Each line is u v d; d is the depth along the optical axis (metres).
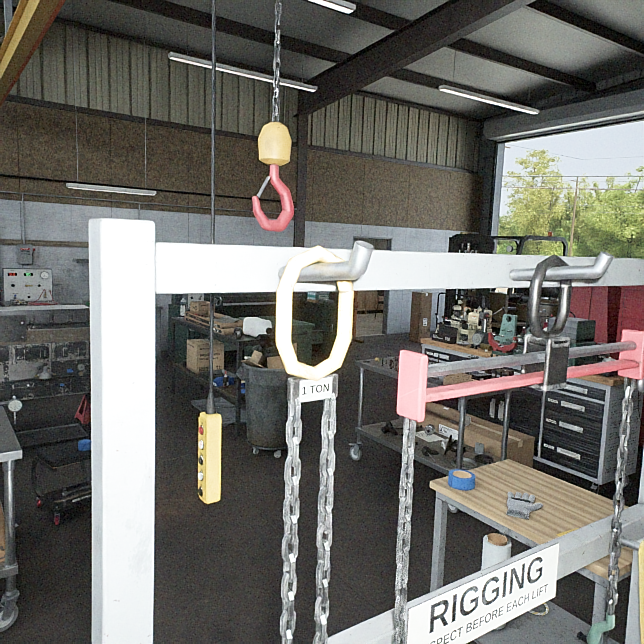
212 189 1.592
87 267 8.602
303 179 10.514
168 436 5.346
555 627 2.438
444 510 2.473
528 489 2.440
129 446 0.548
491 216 12.890
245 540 3.532
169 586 3.046
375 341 11.223
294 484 0.587
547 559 0.998
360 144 11.432
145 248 0.533
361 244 0.508
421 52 7.817
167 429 5.542
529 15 8.214
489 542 2.386
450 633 0.869
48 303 7.783
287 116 10.423
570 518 2.192
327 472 0.609
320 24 8.383
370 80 8.791
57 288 8.406
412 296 11.334
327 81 9.704
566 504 2.312
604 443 4.190
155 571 3.178
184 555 3.345
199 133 9.312
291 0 7.684
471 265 0.800
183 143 9.183
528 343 0.814
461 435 3.899
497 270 0.833
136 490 0.558
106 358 0.526
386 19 8.044
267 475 4.525
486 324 5.315
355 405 6.617
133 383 0.543
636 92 9.781
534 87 11.196
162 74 9.081
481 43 9.118
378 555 3.418
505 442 4.186
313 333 9.308
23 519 3.716
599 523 1.149
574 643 2.347
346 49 9.267
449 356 5.399
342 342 0.596
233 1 7.705
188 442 5.204
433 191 12.443
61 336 5.008
